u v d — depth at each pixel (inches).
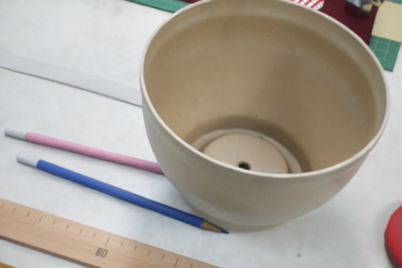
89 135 26.07
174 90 24.45
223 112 25.63
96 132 26.15
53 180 24.91
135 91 27.23
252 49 25.01
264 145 25.14
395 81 28.05
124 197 24.35
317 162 24.63
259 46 24.95
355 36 23.27
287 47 24.79
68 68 27.87
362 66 23.23
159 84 23.71
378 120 21.94
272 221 21.93
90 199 24.52
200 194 21.26
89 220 24.05
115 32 29.06
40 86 27.31
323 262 23.45
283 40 24.70
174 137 20.21
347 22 29.57
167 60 23.70
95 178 25.02
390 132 26.61
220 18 24.07
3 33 28.82
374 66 22.78
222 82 25.37
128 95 27.09
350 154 23.42
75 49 28.45
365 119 23.15
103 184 24.54
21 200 24.41
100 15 29.58
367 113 23.07
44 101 26.90
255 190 20.34
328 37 23.90
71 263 23.13
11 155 25.45
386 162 25.82
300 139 25.29
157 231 23.90
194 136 25.39
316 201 21.30
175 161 20.94
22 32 28.89
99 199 24.53
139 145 25.89
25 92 27.12
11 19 29.28
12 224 23.58
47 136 25.62
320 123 24.89
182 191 21.99
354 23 29.56
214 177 20.39
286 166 24.73
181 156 20.60
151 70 22.82
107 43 28.70
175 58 24.00
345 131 24.04
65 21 29.32
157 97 23.71
